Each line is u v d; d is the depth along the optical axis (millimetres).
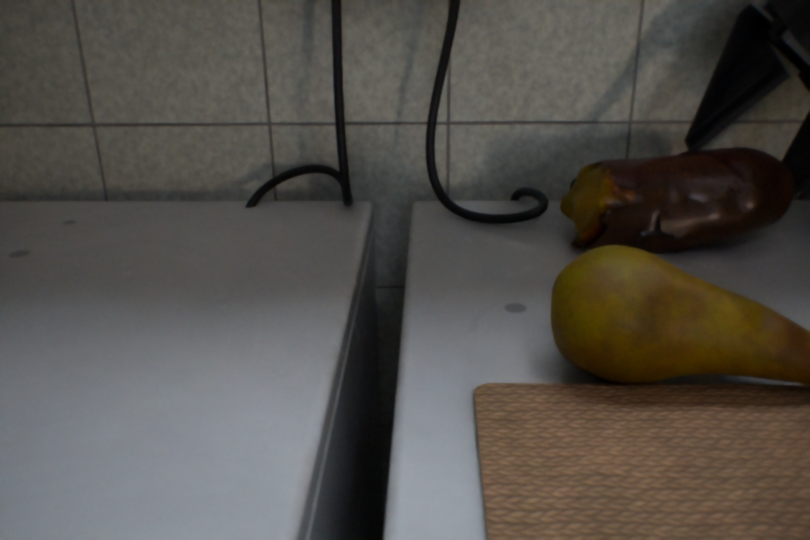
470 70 624
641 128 637
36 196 679
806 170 518
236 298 448
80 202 620
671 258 495
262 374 369
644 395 340
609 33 609
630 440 310
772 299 438
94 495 289
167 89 638
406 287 464
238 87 636
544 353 384
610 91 626
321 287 461
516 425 320
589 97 629
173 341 401
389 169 659
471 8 605
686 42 609
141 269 490
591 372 350
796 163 530
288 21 614
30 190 677
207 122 648
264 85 634
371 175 661
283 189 669
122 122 651
